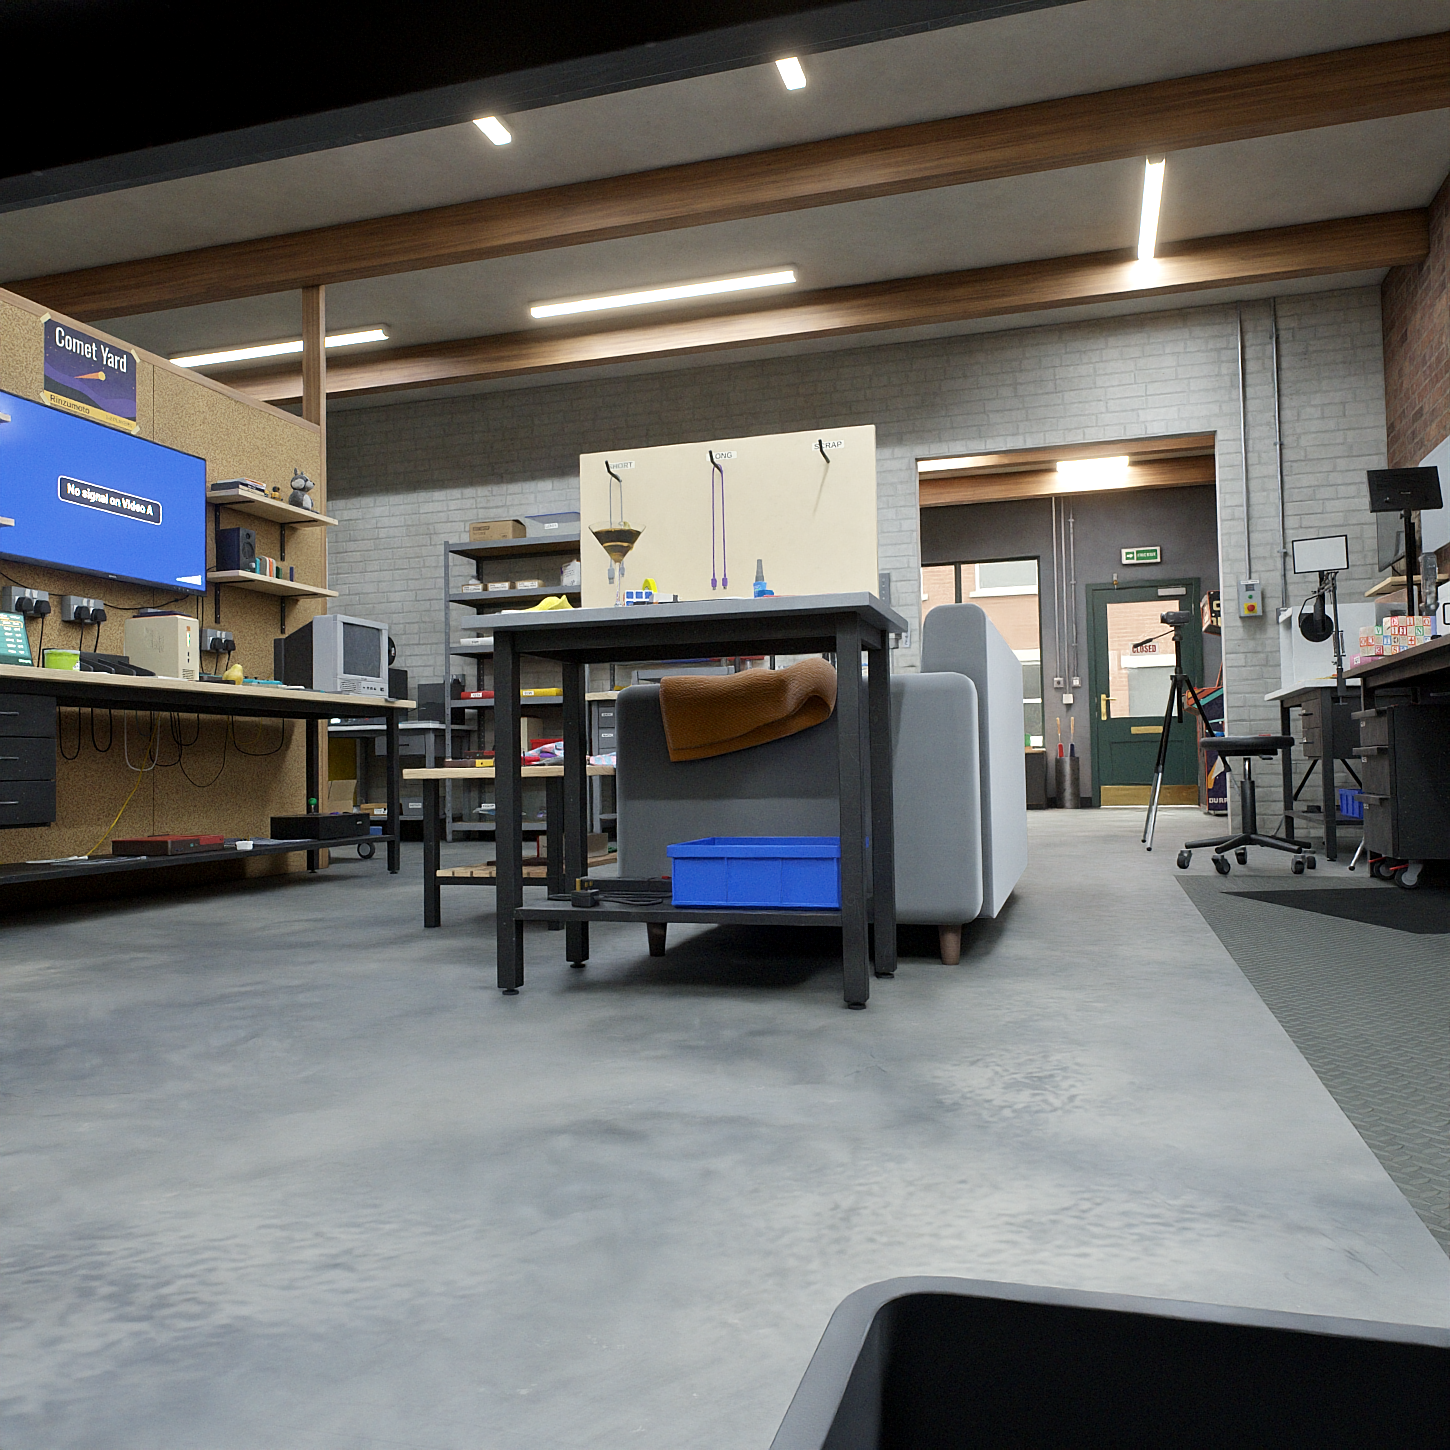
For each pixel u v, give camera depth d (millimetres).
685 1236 1110
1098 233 5789
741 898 2236
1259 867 4753
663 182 5074
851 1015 2079
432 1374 864
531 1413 809
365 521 8304
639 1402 820
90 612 4278
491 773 3288
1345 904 3499
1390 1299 954
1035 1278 1005
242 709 4931
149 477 4498
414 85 426
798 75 4306
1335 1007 2067
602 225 5150
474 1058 1817
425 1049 1883
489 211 5313
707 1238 1104
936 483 10691
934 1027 1972
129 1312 973
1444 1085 1566
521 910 2320
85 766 4289
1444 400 5409
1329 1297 960
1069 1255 1051
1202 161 5110
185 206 5342
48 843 4127
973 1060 1748
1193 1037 1867
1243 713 6616
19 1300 1000
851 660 2146
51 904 4132
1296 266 5724
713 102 4588
